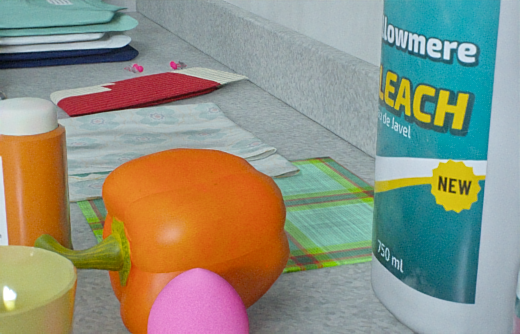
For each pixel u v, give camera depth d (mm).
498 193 384
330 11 763
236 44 928
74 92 811
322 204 577
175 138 700
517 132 378
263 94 856
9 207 444
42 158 440
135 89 825
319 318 435
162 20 1189
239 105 816
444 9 370
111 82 853
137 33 1151
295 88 795
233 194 398
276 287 466
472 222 387
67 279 467
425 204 397
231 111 796
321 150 691
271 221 406
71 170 620
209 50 1014
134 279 393
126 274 403
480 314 400
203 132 716
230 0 995
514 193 386
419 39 384
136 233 388
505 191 385
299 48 779
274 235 413
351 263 495
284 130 741
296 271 484
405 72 397
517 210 389
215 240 389
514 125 377
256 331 422
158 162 408
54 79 902
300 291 462
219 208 391
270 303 449
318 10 785
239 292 404
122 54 994
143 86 836
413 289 412
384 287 437
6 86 871
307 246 513
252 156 660
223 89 873
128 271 400
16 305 443
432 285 403
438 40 375
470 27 365
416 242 405
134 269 396
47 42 949
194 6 1051
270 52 843
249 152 661
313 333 421
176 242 383
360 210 568
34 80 897
